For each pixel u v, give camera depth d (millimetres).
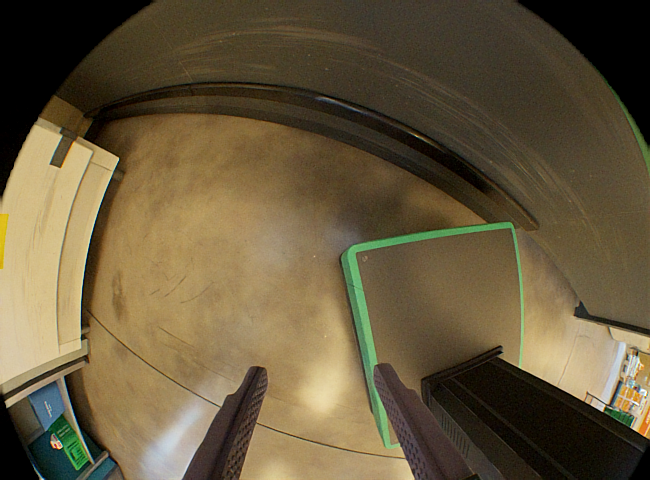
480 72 133
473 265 354
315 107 355
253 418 96
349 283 388
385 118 334
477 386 297
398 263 344
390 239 340
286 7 90
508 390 250
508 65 88
